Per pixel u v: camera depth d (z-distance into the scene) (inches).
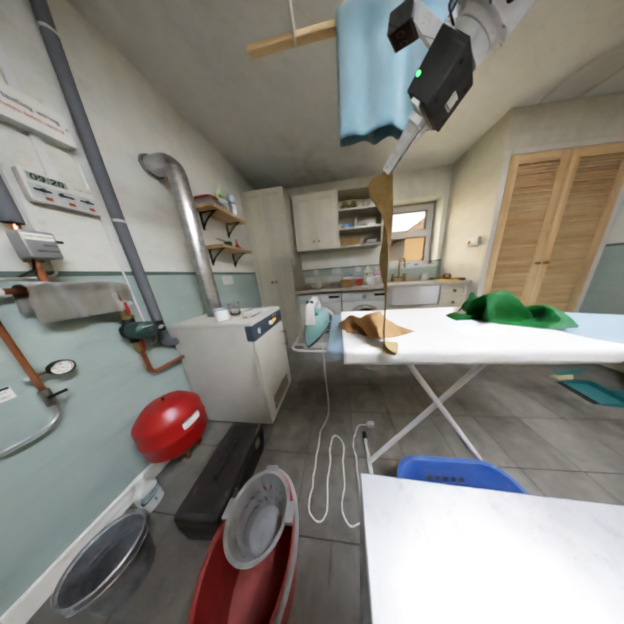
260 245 73.28
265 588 19.95
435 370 60.36
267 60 33.00
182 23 27.01
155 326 29.86
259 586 20.11
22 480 19.18
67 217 23.50
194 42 29.44
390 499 7.60
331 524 24.99
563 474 28.30
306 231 77.73
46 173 21.58
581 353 12.74
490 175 55.14
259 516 22.64
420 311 27.48
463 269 69.72
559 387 47.61
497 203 53.74
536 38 31.80
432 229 86.89
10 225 18.29
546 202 52.11
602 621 4.52
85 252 25.19
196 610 14.61
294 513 20.10
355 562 21.43
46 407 21.18
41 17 20.18
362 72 19.51
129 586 19.57
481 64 35.97
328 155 61.94
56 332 22.25
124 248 28.95
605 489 25.88
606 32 30.97
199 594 15.37
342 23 17.90
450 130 53.99
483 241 59.37
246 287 70.09
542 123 47.03
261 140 52.74
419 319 23.89
